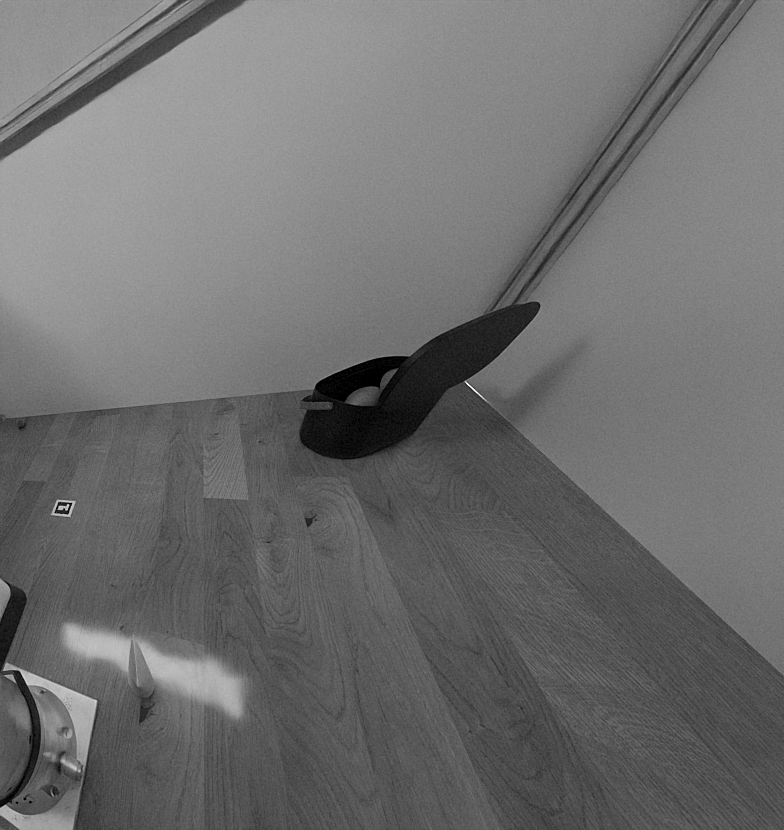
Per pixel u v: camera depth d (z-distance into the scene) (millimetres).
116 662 513
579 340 476
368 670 404
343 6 435
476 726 343
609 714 320
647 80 398
